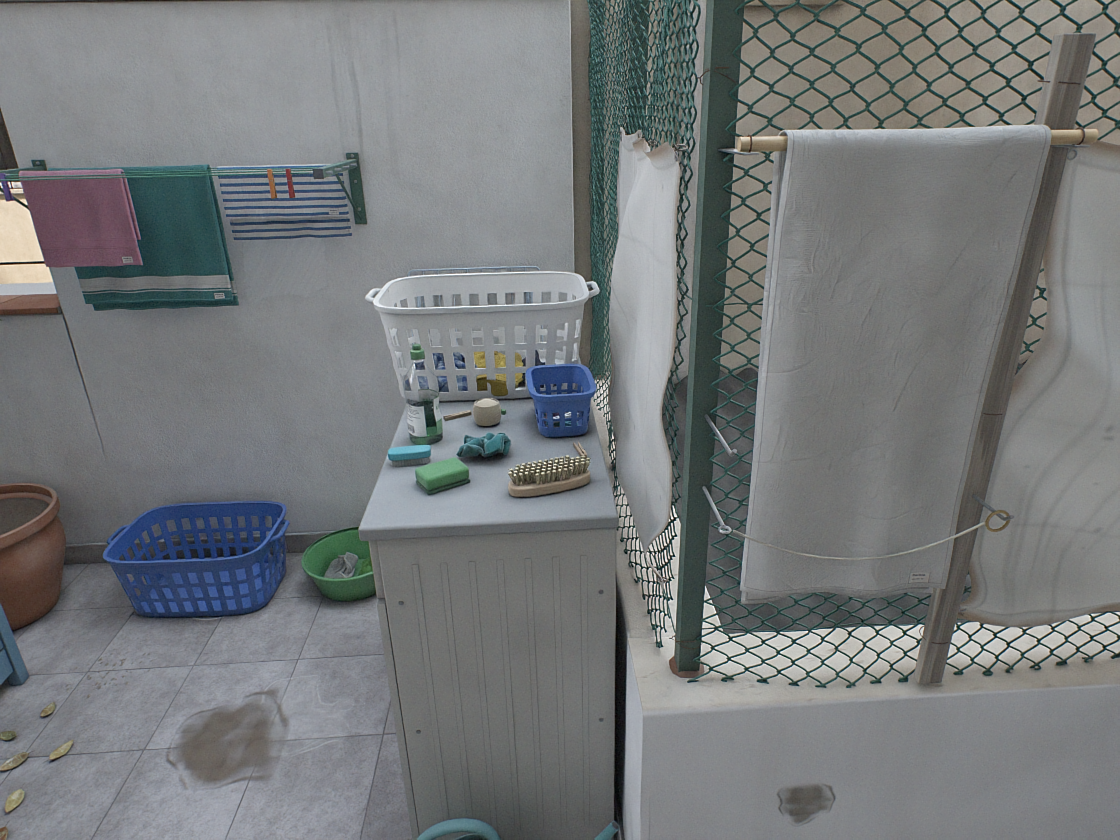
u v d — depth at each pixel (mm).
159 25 2178
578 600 1419
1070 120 930
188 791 1890
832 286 935
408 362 1829
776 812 1387
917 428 1037
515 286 2124
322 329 2576
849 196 894
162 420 2670
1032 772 1389
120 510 2802
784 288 937
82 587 2726
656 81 1389
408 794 1597
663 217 1200
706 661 1373
